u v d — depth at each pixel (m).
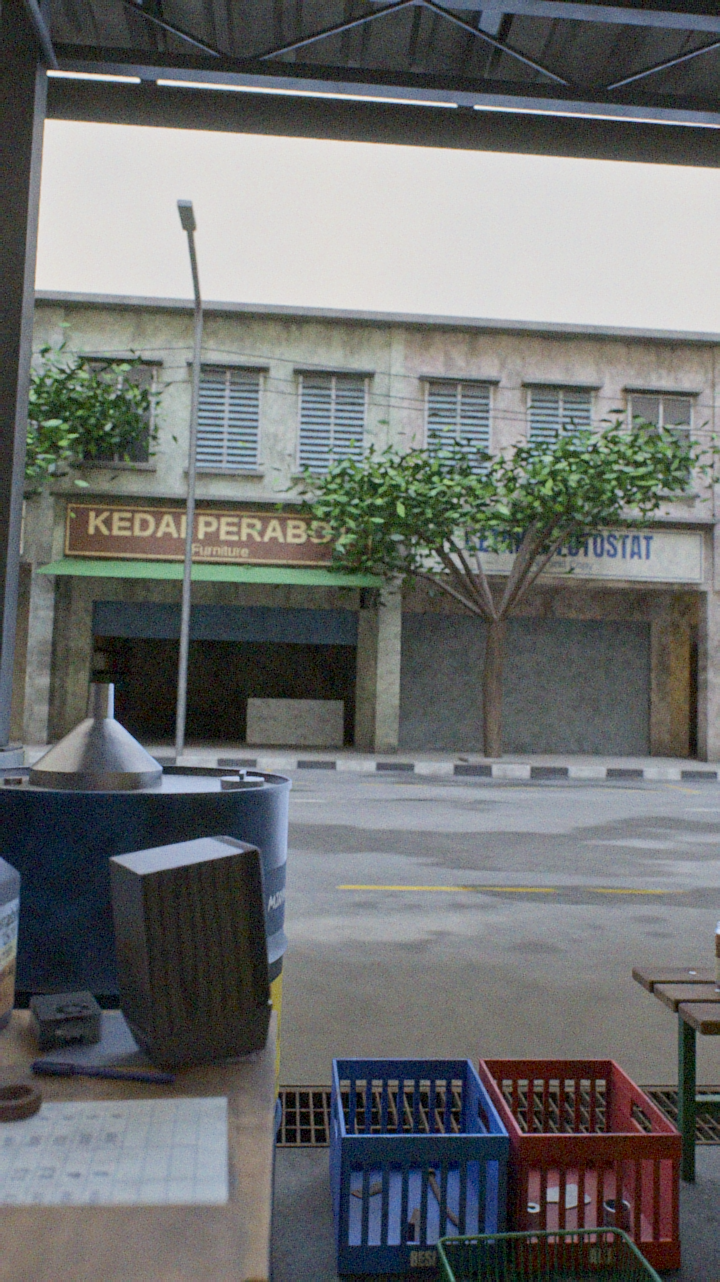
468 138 2.710
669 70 2.613
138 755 1.630
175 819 1.373
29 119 2.046
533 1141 1.657
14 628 2.043
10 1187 0.689
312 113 2.654
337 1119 1.757
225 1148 0.759
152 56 2.099
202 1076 0.912
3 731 1.991
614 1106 1.997
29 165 2.039
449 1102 1.996
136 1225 0.389
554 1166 2.003
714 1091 2.448
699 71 2.597
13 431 1.995
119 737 1.632
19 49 2.055
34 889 1.340
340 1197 1.632
